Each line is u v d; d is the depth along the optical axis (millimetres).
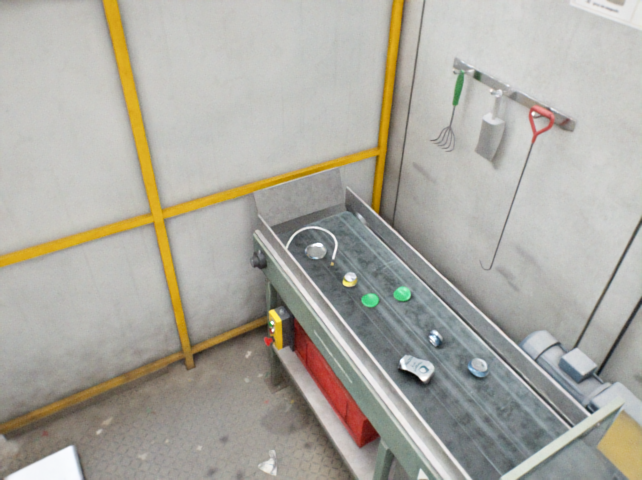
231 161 2307
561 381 1827
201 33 1921
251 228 2594
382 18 2297
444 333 1949
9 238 1980
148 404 2736
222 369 2918
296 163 2508
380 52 2396
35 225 2004
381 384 1741
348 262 2221
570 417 1684
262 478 2468
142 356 2701
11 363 2304
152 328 2626
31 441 2558
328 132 2503
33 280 2131
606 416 1461
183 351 2802
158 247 2364
